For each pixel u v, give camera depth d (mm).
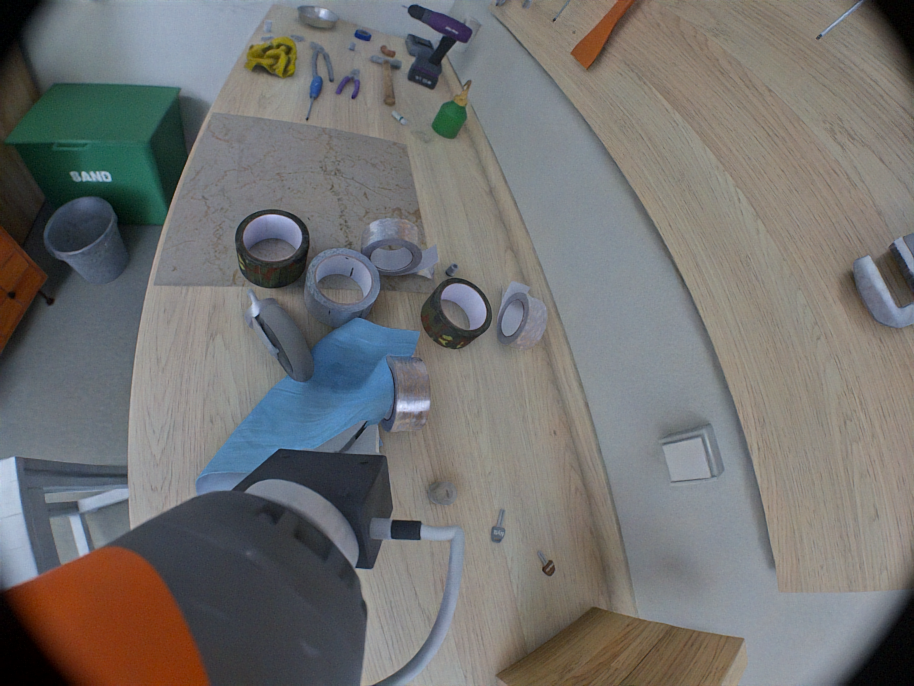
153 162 848
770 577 246
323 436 305
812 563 195
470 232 655
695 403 373
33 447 570
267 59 563
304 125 564
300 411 345
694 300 354
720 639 234
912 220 138
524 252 668
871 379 177
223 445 288
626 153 425
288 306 410
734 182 295
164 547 58
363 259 443
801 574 202
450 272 562
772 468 257
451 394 477
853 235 189
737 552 291
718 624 284
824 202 210
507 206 713
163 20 669
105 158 727
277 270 375
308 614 66
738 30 243
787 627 208
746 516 291
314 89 599
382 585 316
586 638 340
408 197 611
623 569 428
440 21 695
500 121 744
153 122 785
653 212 398
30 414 597
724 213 311
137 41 683
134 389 270
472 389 498
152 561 52
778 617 221
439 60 813
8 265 500
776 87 227
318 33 770
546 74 591
